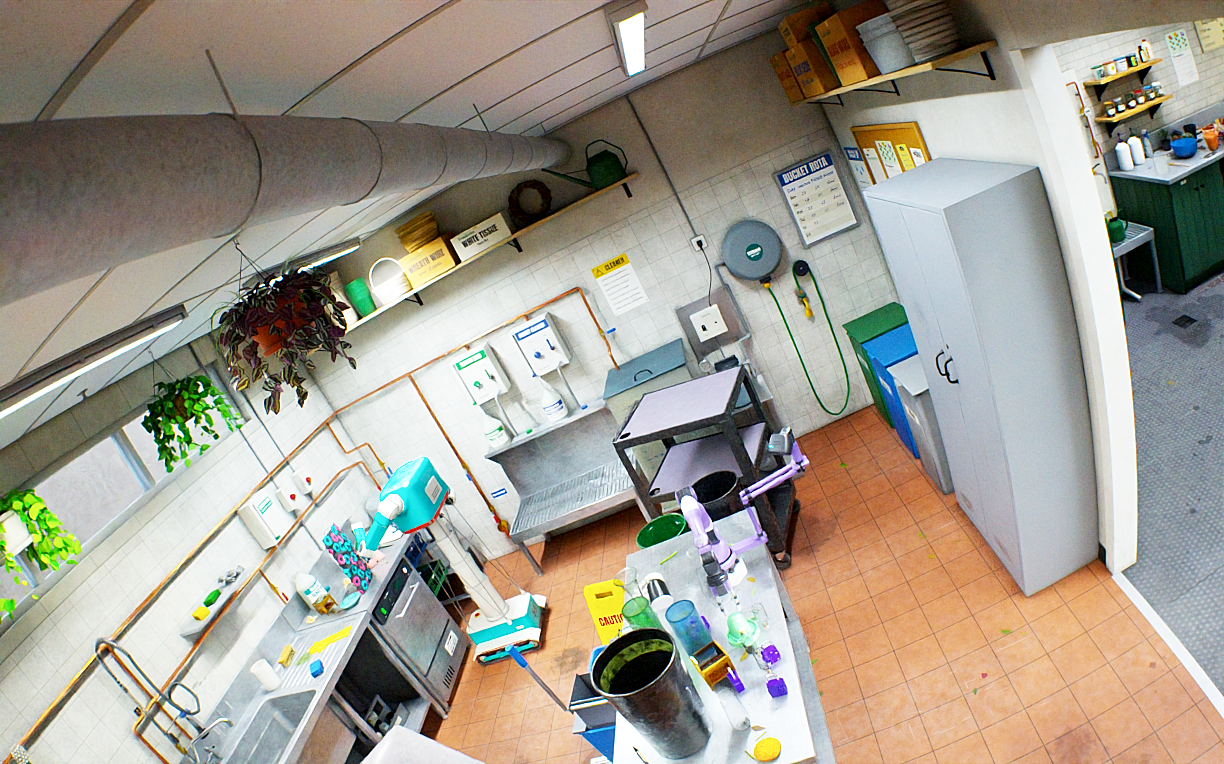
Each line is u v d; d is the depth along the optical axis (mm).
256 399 4045
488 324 4519
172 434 2603
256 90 883
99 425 2695
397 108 1521
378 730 3256
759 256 4027
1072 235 1674
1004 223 1791
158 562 2740
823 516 3668
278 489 3885
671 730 1553
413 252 4088
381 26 934
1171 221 3139
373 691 3650
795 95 3318
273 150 753
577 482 4836
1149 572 1960
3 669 1641
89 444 2645
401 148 1214
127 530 2634
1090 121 3559
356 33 904
